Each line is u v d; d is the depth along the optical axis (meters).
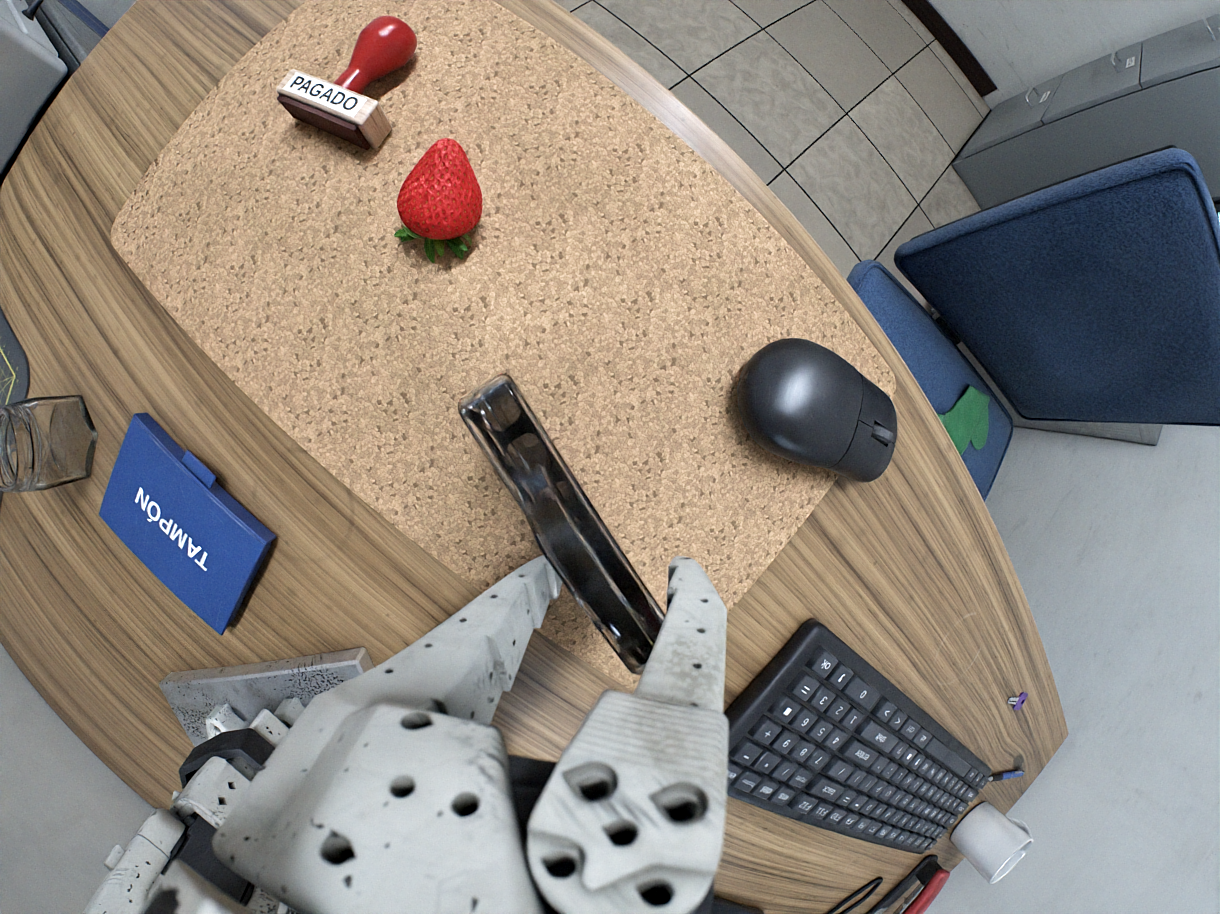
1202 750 0.239
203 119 0.156
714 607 0.093
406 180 0.164
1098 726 0.432
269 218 0.179
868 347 0.252
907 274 0.546
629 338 0.225
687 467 0.241
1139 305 0.286
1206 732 0.249
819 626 0.266
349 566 0.219
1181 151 0.142
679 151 0.214
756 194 0.229
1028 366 0.507
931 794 0.327
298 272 0.188
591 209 0.212
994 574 0.316
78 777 0.162
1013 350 0.506
